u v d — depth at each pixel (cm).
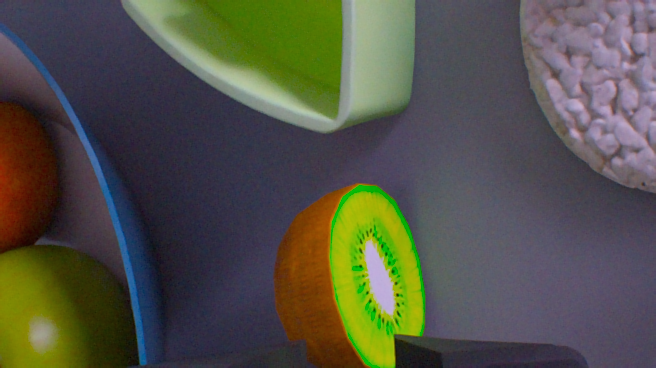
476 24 30.0
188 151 36.7
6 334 33.2
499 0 29.5
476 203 30.7
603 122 27.1
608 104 27.1
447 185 31.1
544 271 29.7
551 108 28.0
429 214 31.6
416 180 31.7
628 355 28.4
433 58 30.9
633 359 28.4
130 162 38.4
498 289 30.6
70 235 39.8
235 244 36.0
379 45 28.9
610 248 28.4
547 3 27.7
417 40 31.1
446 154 31.0
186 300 37.6
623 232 28.2
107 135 39.0
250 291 35.9
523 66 29.3
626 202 28.0
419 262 31.9
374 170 32.5
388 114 30.8
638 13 26.2
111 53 38.4
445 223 31.3
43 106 38.6
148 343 31.7
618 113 26.9
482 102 30.2
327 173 33.5
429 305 32.0
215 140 36.0
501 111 29.9
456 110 30.7
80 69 39.4
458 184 30.9
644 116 26.4
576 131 27.7
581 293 29.1
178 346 38.1
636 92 26.5
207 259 36.8
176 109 36.8
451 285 31.5
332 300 27.3
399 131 31.9
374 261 29.5
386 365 28.9
